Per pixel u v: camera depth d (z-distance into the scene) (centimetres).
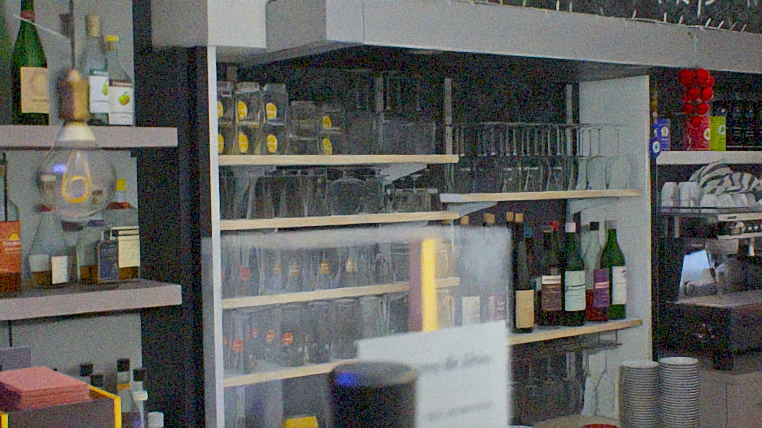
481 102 327.1
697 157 347.5
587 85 350.0
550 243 314.5
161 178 248.4
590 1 284.4
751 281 364.1
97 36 234.2
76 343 251.8
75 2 250.3
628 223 337.9
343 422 67.9
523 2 259.6
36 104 224.3
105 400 158.3
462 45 247.7
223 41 239.3
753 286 364.9
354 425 67.5
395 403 67.5
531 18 261.0
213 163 241.1
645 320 333.7
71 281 250.8
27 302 220.8
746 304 324.1
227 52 252.8
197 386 243.6
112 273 233.7
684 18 308.4
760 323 325.6
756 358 344.3
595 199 340.5
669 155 338.9
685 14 308.6
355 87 298.6
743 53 313.4
